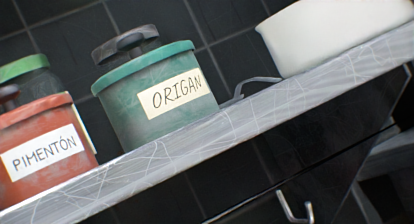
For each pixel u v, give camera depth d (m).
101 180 0.682
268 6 1.230
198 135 0.718
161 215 1.117
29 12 1.108
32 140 0.700
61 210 0.667
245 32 1.210
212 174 1.152
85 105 1.110
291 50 0.845
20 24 1.101
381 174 1.168
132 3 1.159
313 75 0.766
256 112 0.740
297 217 1.183
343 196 1.083
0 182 0.706
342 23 0.819
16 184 0.700
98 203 0.678
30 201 0.660
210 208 1.142
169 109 0.739
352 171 1.046
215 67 1.184
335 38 0.820
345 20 0.818
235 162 1.167
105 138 1.110
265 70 1.209
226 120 0.729
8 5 1.100
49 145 0.704
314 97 0.763
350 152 1.035
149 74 0.740
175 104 0.740
